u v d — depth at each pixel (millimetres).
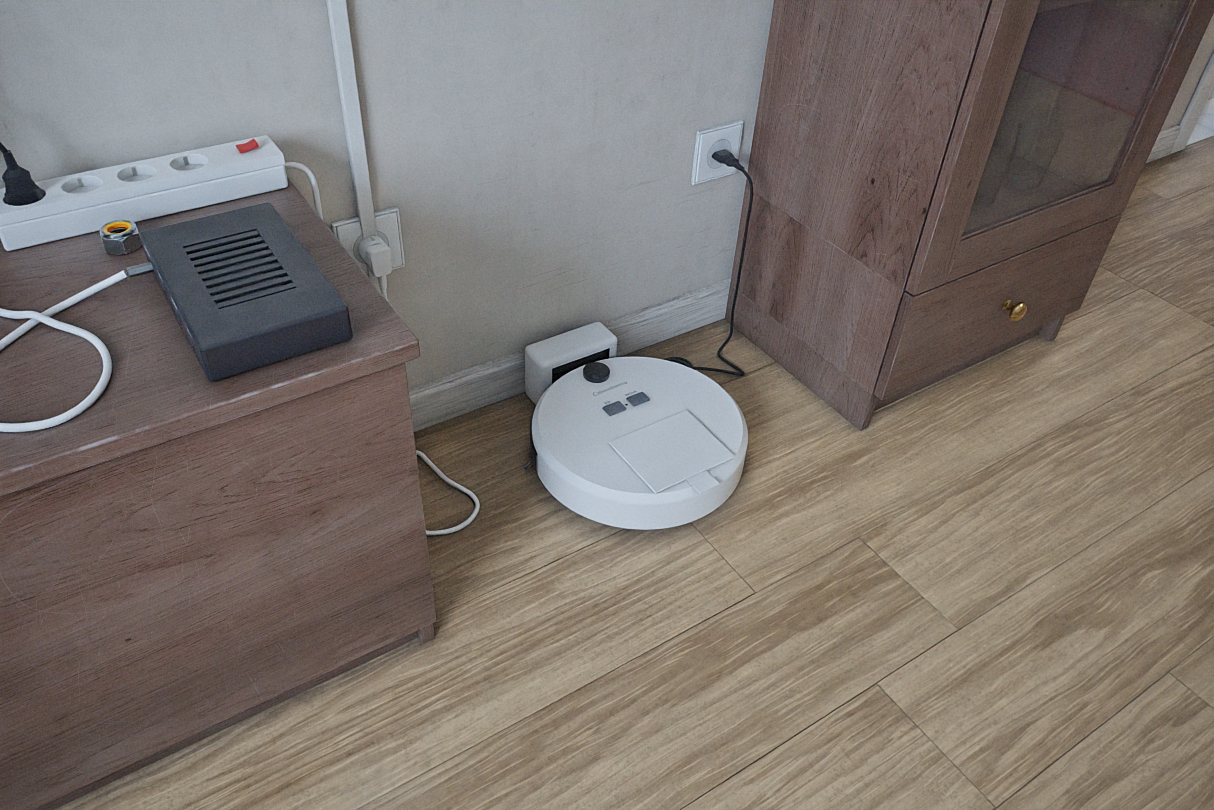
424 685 1162
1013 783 1100
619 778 1082
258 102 1085
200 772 1064
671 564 1326
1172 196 2260
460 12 1158
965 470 1500
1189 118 2381
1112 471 1514
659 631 1239
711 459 1358
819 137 1416
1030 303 1592
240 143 1065
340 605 1044
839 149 1390
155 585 882
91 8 941
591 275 1544
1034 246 1483
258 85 1074
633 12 1297
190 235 915
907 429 1569
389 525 1013
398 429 940
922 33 1202
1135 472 1515
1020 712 1172
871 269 1416
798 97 1426
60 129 988
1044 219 1450
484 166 1307
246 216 947
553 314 1547
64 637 858
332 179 1191
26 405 780
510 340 1526
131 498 812
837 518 1408
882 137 1314
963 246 1362
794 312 1602
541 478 1398
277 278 909
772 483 1457
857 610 1280
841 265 1467
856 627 1258
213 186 1028
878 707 1168
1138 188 2284
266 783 1058
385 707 1137
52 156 998
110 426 766
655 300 1667
